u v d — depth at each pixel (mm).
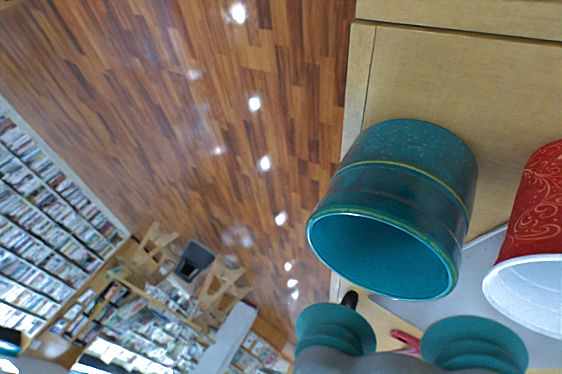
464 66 190
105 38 1639
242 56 1277
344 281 522
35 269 4161
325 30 1024
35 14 1796
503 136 210
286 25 1078
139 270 3717
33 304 4303
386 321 562
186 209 3048
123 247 5392
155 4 1298
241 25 1168
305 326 118
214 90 1521
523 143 207
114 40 1614
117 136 2538
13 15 1924
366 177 198
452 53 188
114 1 1403
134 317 3489
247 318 4699
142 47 1546
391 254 265
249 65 1294
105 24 1554
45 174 3876
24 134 3547
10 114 3356
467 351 93
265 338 5288
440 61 195
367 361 94
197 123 1813
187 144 2060
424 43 192
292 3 1011
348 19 962
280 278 3213
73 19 1653
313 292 3031
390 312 524
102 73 1918
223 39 1259
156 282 4144
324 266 2441
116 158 2944
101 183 3905
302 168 1640
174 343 8485
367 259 265
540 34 163
